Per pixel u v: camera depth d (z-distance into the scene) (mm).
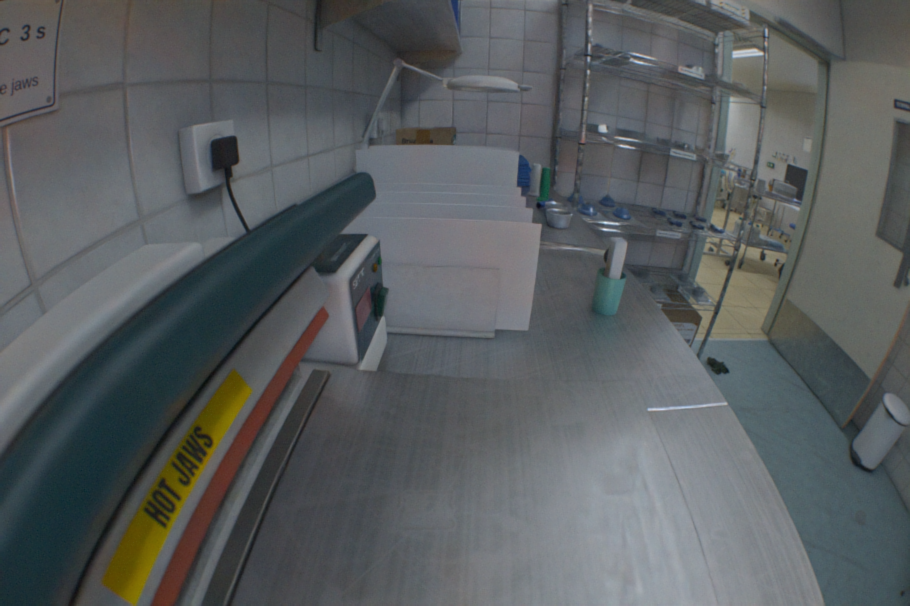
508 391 252
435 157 578
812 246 1511
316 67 631
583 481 183
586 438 212
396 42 1089
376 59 1022
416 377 263
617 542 146
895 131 654
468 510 168
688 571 122
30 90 90
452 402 241
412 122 1509
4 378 69
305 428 211
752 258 3555
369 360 308
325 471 184
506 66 1361
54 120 131
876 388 1008
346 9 562
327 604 115
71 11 92
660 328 442
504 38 1297
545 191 1042
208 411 115
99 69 161
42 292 153
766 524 178
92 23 125
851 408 1086
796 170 3988
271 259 96
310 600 115
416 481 184
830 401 1271
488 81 767
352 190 164
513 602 122
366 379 258
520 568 138
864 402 1089
